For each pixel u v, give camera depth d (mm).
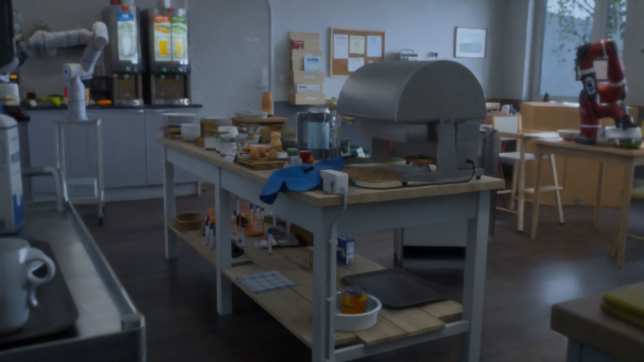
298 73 6636
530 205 5577
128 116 5382
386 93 2120
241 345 2600
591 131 4205
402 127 2131
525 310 3034
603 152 3787
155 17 5444
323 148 2726
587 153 3891
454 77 2143
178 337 2670
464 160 2218
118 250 3977
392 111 2067
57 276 826
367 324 2202
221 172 2797
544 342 2665
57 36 4246
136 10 5365
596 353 650
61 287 784
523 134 4571
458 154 2199
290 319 2285
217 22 6223
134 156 5464
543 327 2827
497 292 3288
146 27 5554
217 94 6348
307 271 2852
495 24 8033
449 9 7629
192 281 3401
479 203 2251
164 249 4016
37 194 5178
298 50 6644
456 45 7747
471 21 7830
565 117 5496
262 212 3628
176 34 5536
